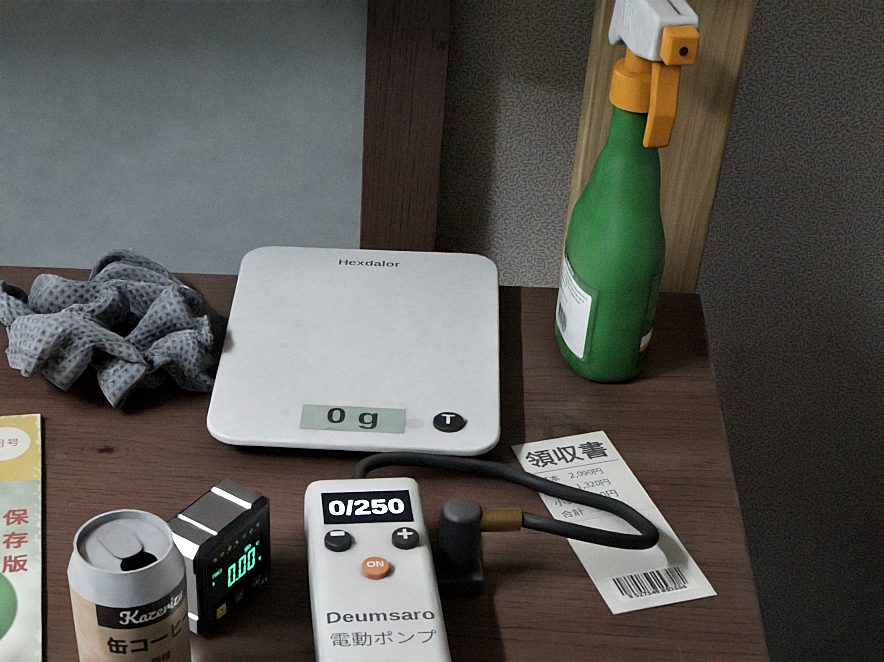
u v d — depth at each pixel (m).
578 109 1.057
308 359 0.925
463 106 1.064
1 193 1.118
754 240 1.112
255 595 0.799
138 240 1.134
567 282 0.922
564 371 0.943
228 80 1.040
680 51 0.767
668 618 0.781
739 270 1.130
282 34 1.014
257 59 1.028
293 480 0.869
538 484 0.849
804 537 1.296
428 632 0.719
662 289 1.019
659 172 0.864
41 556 0.821
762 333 1.164
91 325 0.880
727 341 1.172
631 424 0.902
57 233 1.137
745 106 1.044
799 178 1.075
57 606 0.796
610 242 0.871
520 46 1.031
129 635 0.675
